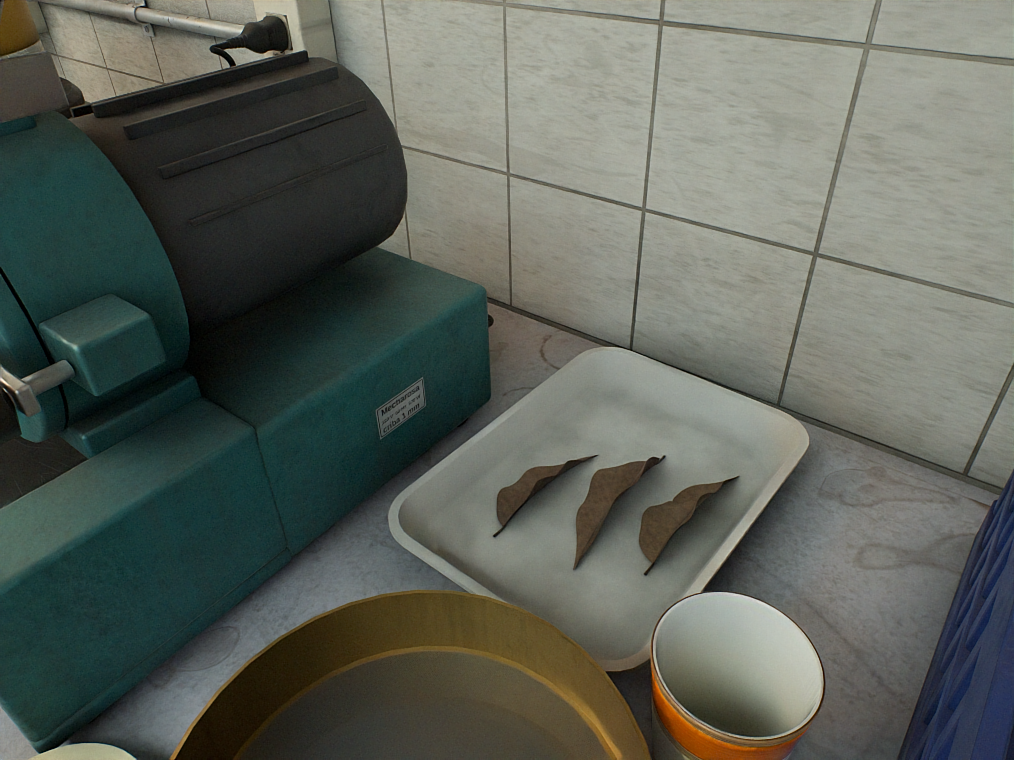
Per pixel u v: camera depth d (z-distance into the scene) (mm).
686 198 622
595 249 707
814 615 490
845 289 576
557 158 683
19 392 336
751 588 508
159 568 428
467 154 749
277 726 374
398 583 519
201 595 462
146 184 420
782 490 582
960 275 520
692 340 689
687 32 555
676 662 392
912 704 439
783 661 371
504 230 768
